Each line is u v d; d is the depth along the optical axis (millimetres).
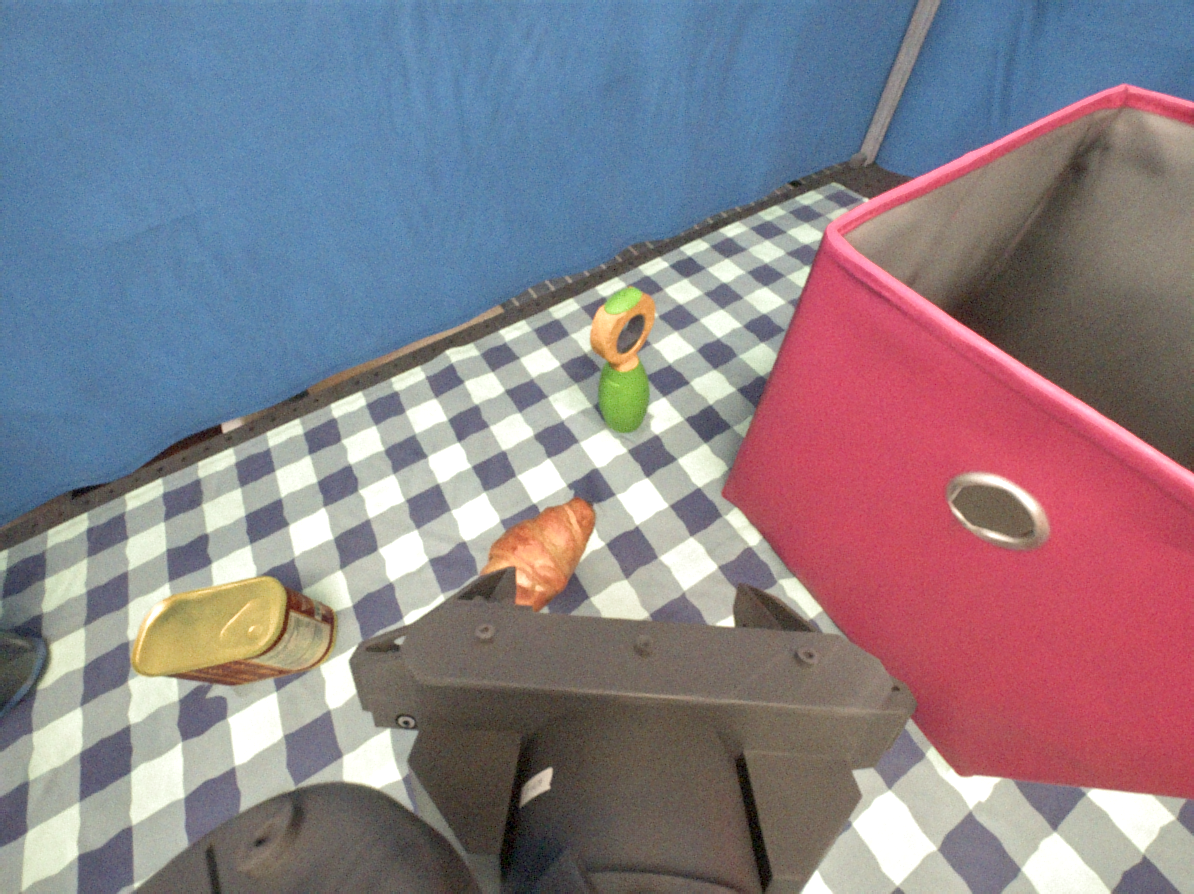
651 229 665
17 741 360
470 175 481
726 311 588
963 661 257
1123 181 296
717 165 642
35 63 286
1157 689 172
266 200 405
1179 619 155
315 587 418
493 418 513
